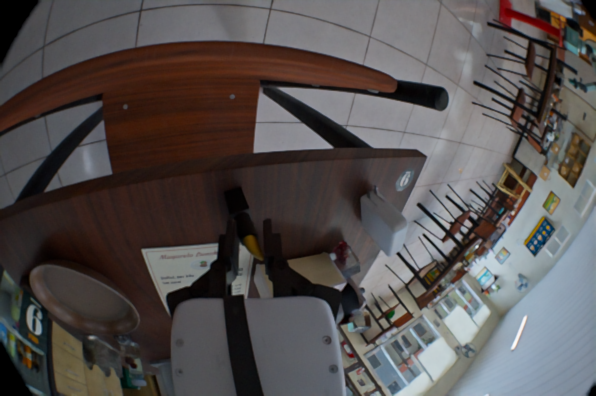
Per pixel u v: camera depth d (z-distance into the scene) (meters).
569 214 2.397
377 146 1.370
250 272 0.315
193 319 0.102
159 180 0.171
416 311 4.318
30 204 0.086
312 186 0.266
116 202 0.156
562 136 2.335
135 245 0.194
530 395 0.610
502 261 4.326
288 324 0.110
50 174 0.204
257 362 0.088
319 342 0.104
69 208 0.123
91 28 0.282
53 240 0.120
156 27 0.462
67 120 0.432
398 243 0.297
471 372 2.633
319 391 0.081
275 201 0.254
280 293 0.133
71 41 0.246
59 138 0.438
